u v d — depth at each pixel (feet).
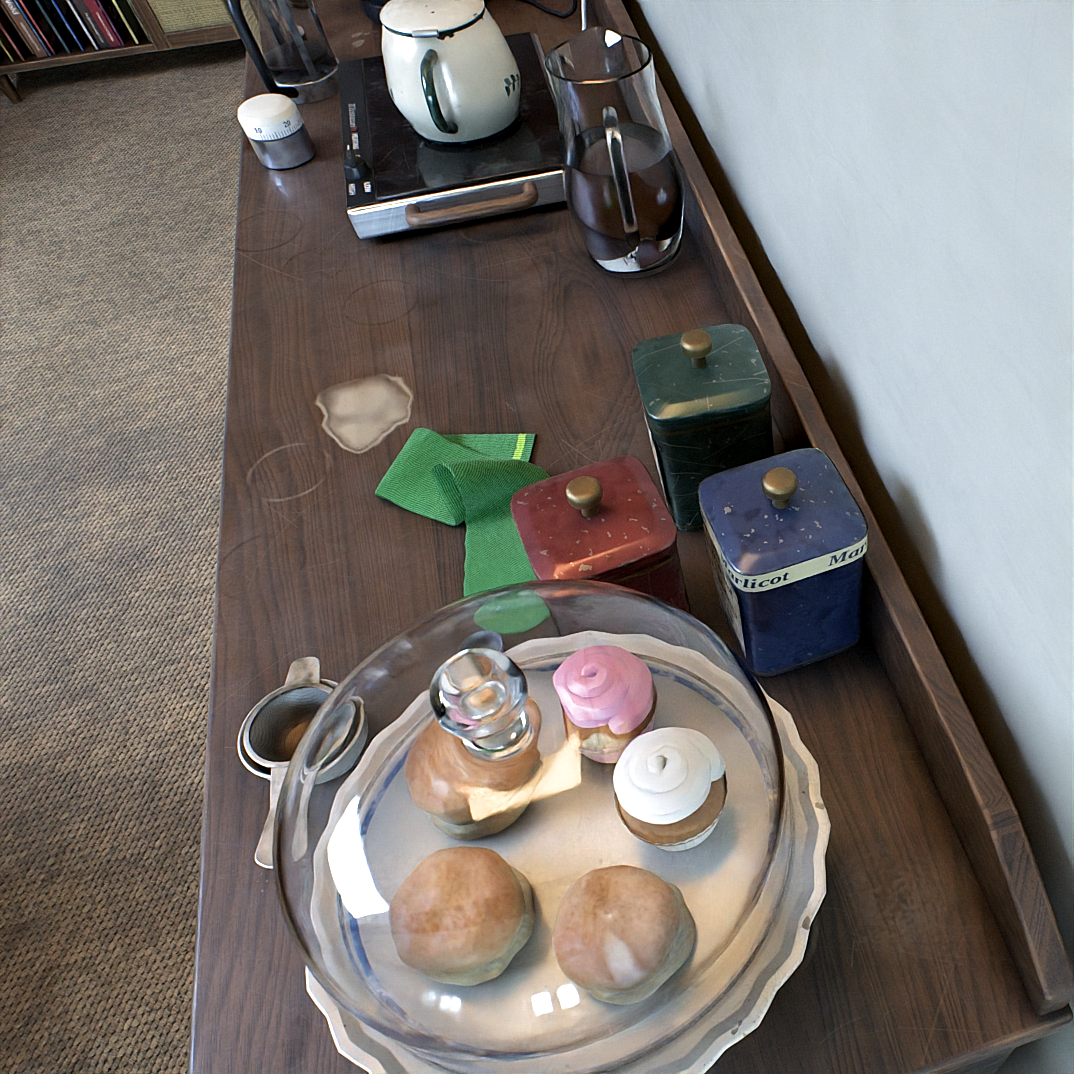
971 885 1.879
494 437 2.639
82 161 9.124
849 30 1.681
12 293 7.895
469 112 3.177
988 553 1.716
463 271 3.116
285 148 3.447
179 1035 4.450
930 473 1.907
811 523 1.897
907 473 2.055
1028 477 1.464
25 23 9.327
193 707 5.503
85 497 6.505
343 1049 1.412
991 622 1.799
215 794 2.025
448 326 2.948
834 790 2.004
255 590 2.348
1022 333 1.353
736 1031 1.417
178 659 5.702
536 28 4.164
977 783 1.742
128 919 4.778
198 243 8.276
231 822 1.986
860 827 1.955
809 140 2.089
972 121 1.325
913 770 2.028
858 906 1.859
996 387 1.488
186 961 4.650
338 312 2.999
